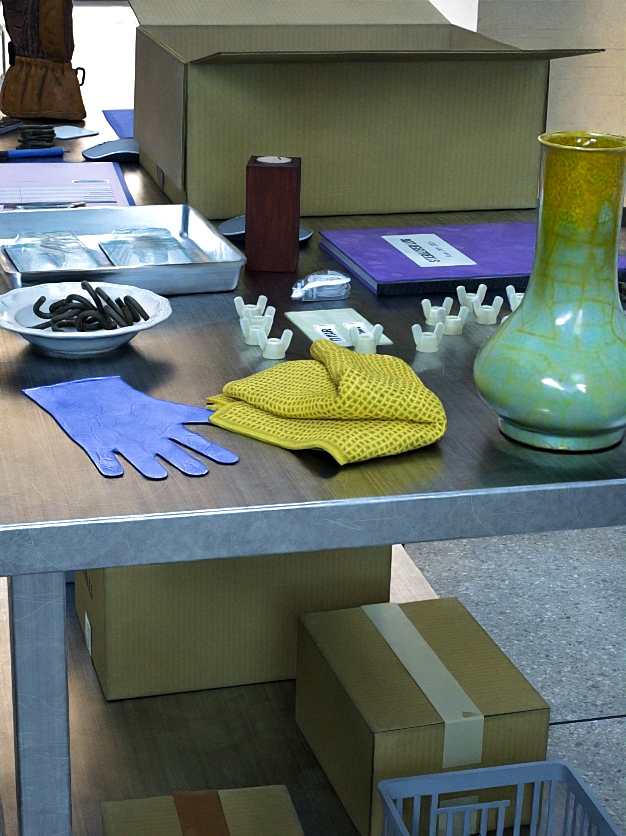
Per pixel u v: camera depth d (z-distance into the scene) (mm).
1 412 1339
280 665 2248
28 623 1196
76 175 2191
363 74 1975
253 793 1750
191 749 2086
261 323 1553
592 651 2867
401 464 1257
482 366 1299
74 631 2376
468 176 2058
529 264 1768
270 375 1372
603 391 1251
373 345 1512
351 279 1753
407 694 1917
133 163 2293
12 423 1316
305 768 2052
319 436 1262
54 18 2505
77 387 1395
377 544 1207
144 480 1212
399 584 2552
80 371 1442
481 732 1879
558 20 5560
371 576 2240
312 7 2356
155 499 1179
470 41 2276
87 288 1498
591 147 1285
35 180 2154
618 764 2525
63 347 1467
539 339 1268
